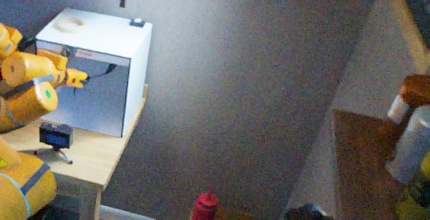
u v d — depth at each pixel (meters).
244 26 1.744
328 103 1.826
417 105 0.769
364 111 1.389
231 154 2.090
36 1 1.925
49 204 2.608
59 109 1.915
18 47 1.782
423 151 0.704
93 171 1.649
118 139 1.798
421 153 0.707
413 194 0.658
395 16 1.332
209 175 2.192
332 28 1.661
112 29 1.755
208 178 2.204
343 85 1.705
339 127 0.856
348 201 0.707
